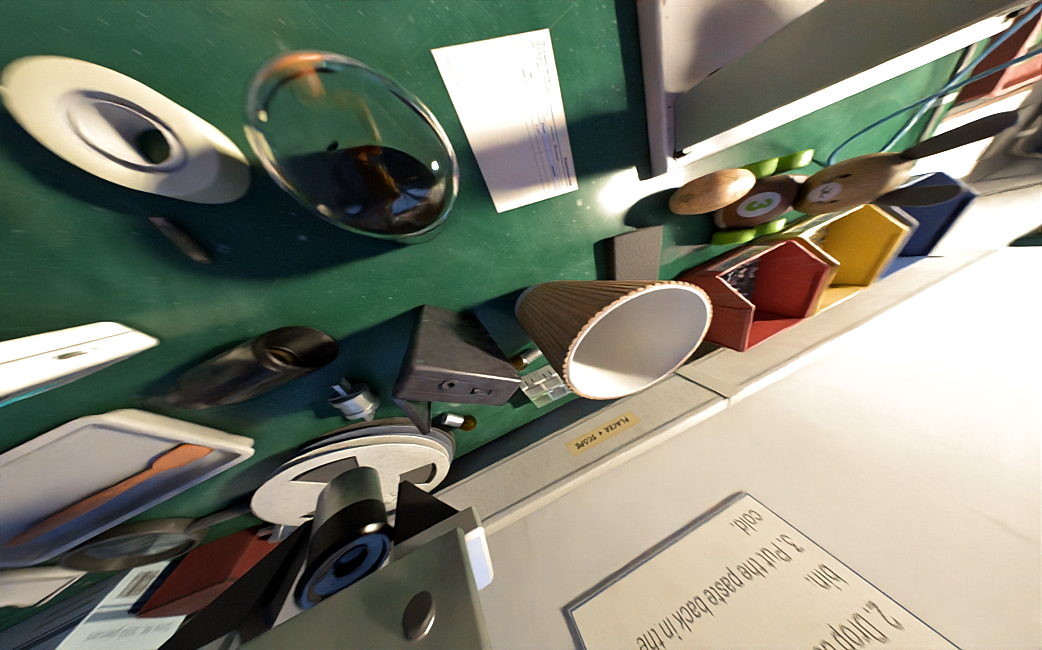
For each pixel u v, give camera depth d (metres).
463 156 0.133
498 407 0.269
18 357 0.091
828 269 0.208
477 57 0.114
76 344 0.105
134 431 0.141
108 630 0.189
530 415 0.299
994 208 0.353
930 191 0.138
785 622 0.128
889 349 0.232
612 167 0.164
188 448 0.162
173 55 0.089
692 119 0.139
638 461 0.227
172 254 0.117
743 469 0.192
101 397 0.140
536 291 0.170
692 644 0.132
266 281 0.135
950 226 0.246
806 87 0.101
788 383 0.239
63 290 0.112
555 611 0.162
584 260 0.198
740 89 0.116
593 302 0.098
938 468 0.156
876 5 0.079
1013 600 0.112
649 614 0.146
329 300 0.152
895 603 0.121
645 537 0.178
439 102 0.118
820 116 0.196
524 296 0.184
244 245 0.124
